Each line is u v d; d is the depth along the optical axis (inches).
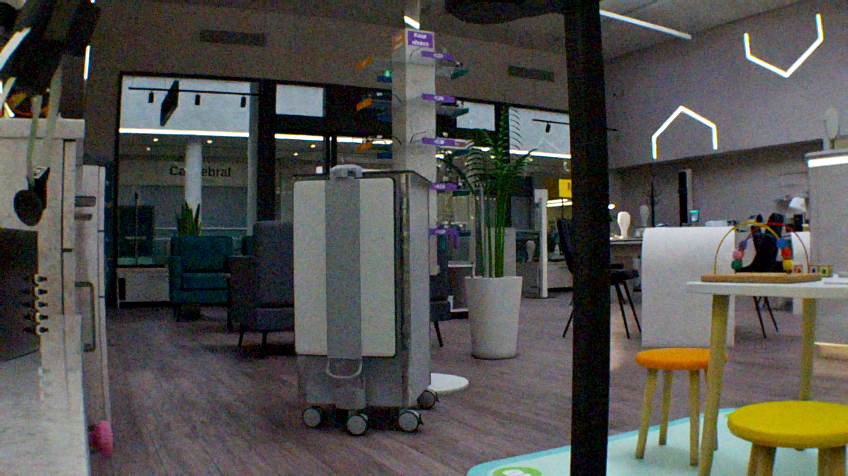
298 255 91.21
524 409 105.06
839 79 314.89
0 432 10.57
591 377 33.29
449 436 90.01
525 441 86.41
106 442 25.06
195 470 72.81
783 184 366.53
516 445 84.67
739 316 234.16
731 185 401.56
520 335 202.63
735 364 135.36
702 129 403.95
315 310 90.71
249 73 367.46
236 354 165.62
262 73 370.89
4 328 18.17
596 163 33.62
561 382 126.47
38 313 20.78
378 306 89.34
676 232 170.94
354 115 394.60
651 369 75.61
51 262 36.57
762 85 361.37
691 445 71.33
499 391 119.92
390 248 89.20
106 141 331.35
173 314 276.50
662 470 70.69
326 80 388.25
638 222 475.42
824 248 132.04
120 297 329.85
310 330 90.79
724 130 388.43
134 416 96.80
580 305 33.84
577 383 33.96
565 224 202.10
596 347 33.41
